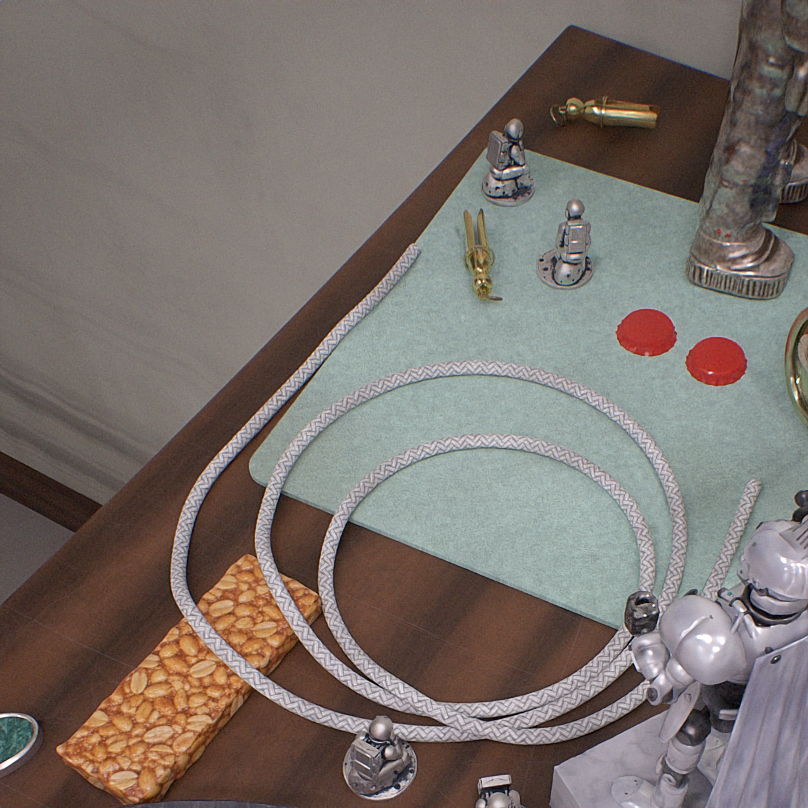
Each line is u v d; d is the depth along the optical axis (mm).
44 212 1245
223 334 1232
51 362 1494
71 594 512
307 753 472
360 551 526
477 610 509
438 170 667
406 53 840
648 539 518
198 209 1099
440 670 493
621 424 558
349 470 547
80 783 464
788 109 518
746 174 562
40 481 1778
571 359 586
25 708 482
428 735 468
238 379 581
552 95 702
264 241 1080
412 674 492
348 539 530
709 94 702
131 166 1107
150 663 477
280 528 533
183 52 961
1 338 1519
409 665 494
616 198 650
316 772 467
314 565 522
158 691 470
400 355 586
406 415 565
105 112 1070
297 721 479
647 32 732
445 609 510
